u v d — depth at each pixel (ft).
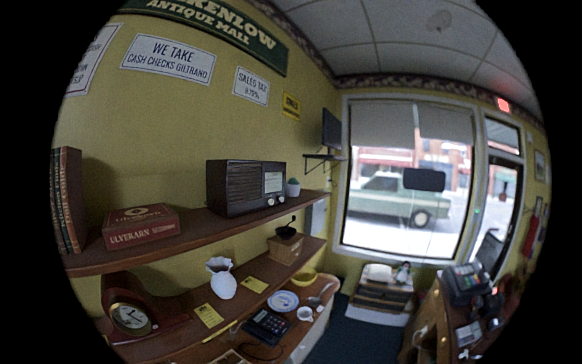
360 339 3.293
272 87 2.599
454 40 1.337
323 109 3.530
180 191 1.474
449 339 0.695
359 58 4.074
